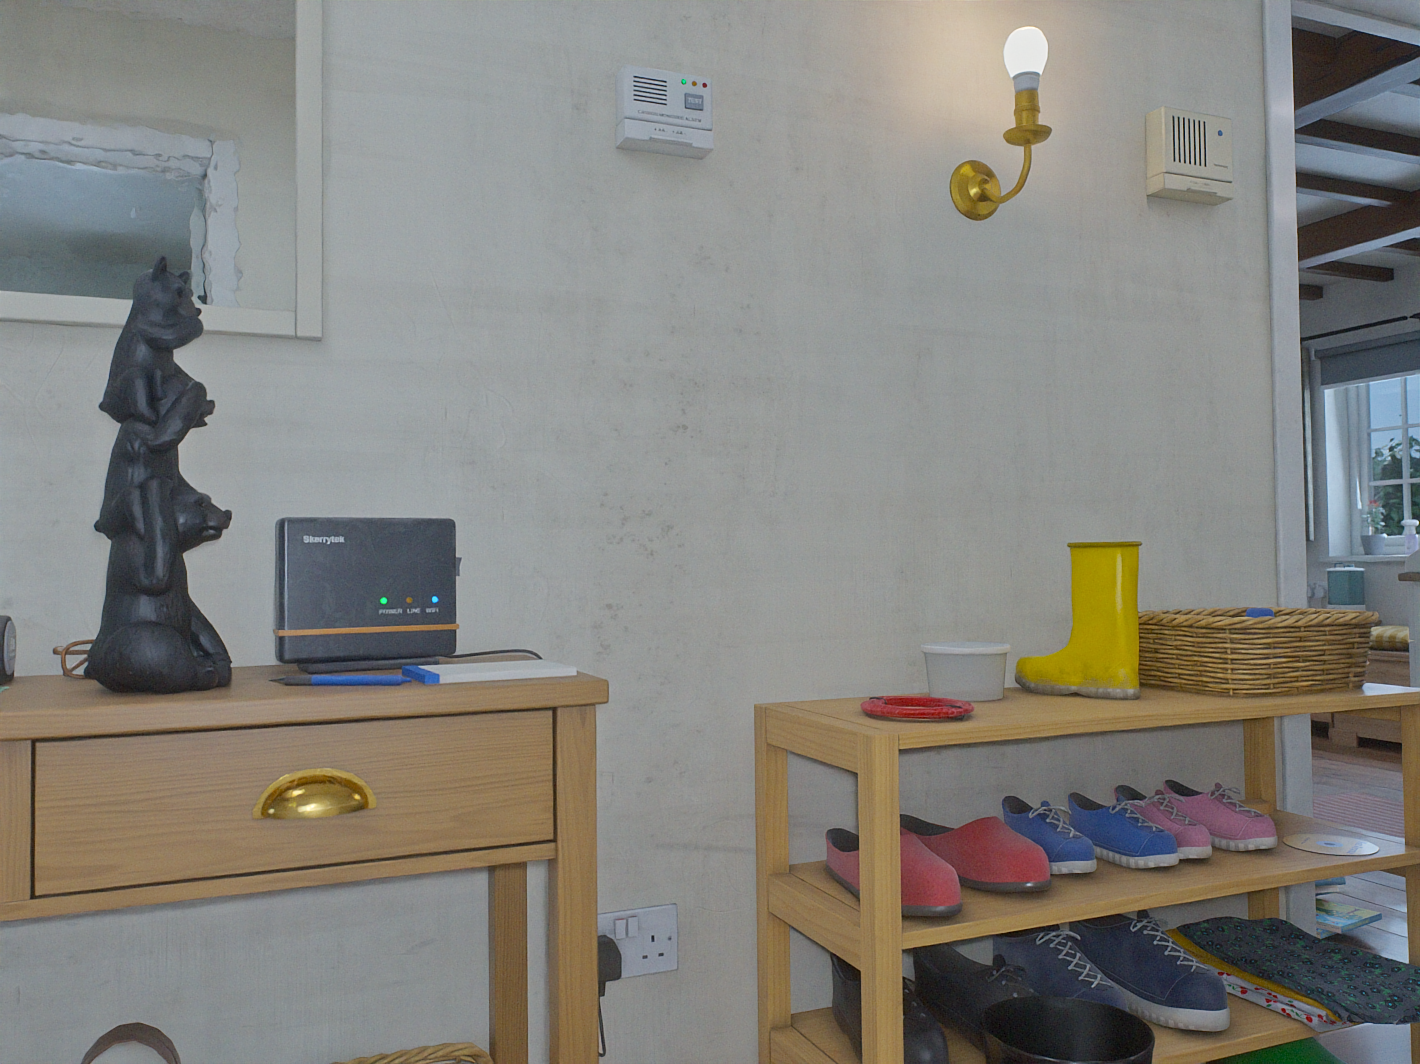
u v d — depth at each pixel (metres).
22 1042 1.211
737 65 1.576
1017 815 1.552
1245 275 1.933
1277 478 1.933
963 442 1.700
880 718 1.376
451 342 1.411
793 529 1.586
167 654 1.006
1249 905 1.857
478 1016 1.397
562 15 1.481
